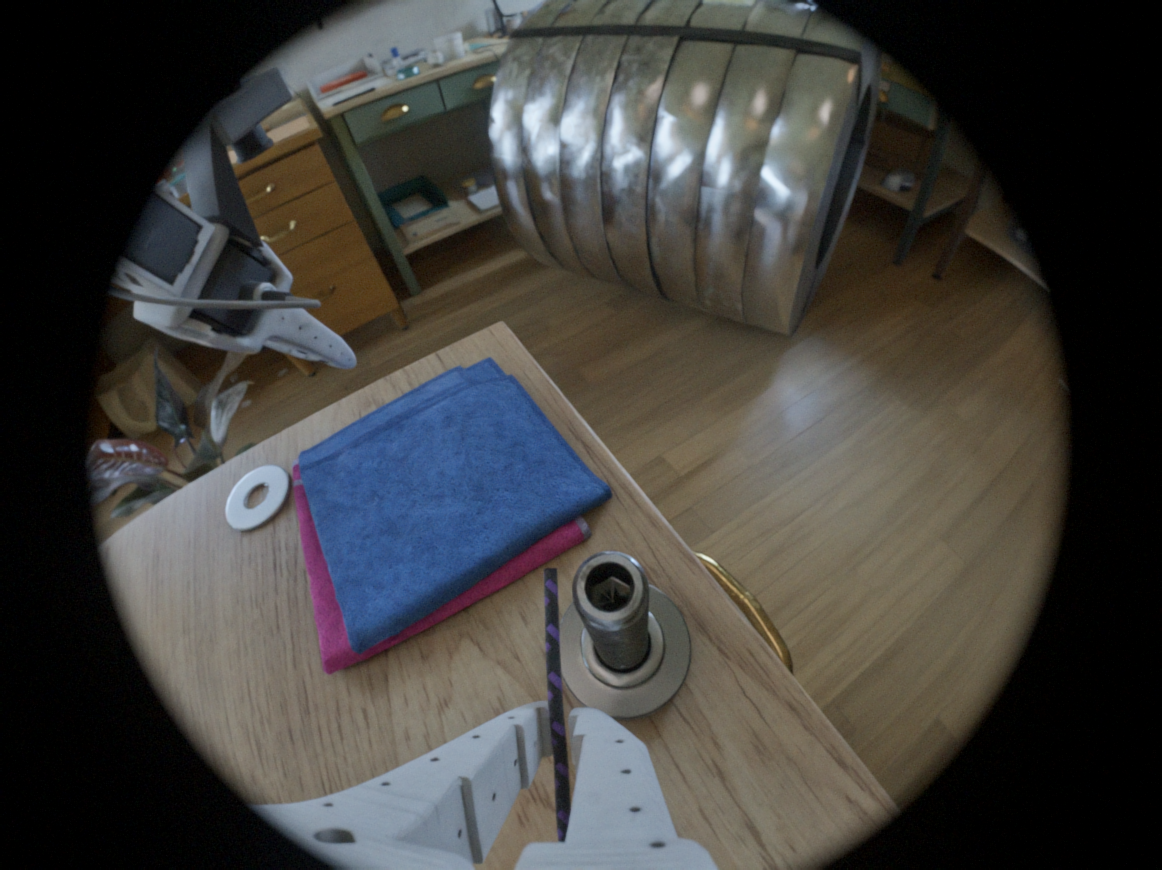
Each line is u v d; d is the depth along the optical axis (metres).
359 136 1.276
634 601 0.097
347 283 1.386
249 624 0.194
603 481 0.209
